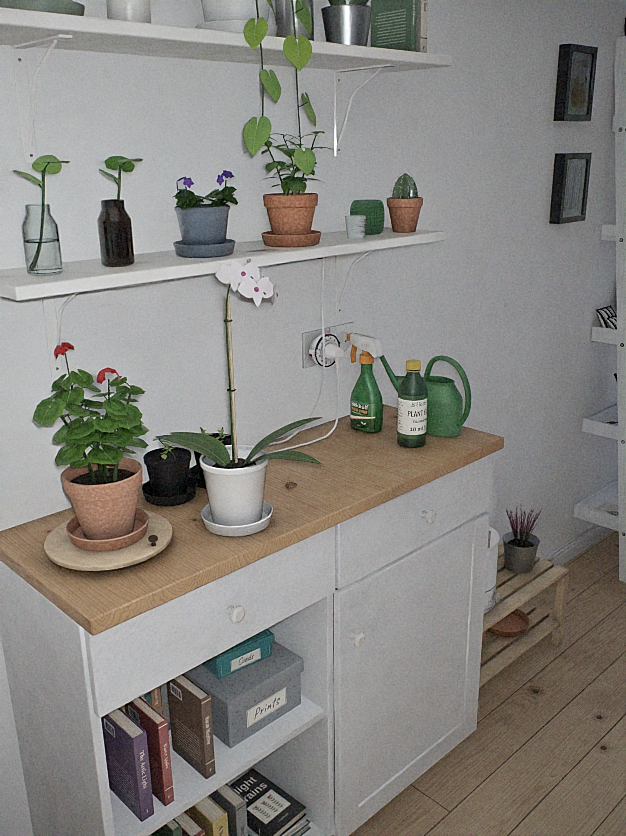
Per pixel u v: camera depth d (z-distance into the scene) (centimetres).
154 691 155.0
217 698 152.9
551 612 271.6
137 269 127.4
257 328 171.6
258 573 137.7
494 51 207.0
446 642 188.4
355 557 155.8
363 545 156.8
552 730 216.8
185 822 153.0
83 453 125.3
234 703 151.8
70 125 133.1
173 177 149.0
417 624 177.8
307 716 163.3
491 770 203.2
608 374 295.9
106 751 142.5
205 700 142.4
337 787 170.6
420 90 190.7
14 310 133.4
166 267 129.0
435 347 217.6
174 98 145.5
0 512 139.7
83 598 118.3
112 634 118.7
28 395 138.5
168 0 140.4
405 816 189.7
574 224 254.6
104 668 119.1
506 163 221.6
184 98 146.9
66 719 129.6
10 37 115.1
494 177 219.1
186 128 148.6
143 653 123.7
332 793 172.1
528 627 247.8
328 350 179.4
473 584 190.3
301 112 166.8
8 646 142.9
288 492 153.7
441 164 202.2
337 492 153.3
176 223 151.6
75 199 136.6
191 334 159.8
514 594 232.6
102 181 139.3
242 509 135.8
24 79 125.9
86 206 138.2
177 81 145.1
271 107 161.1
